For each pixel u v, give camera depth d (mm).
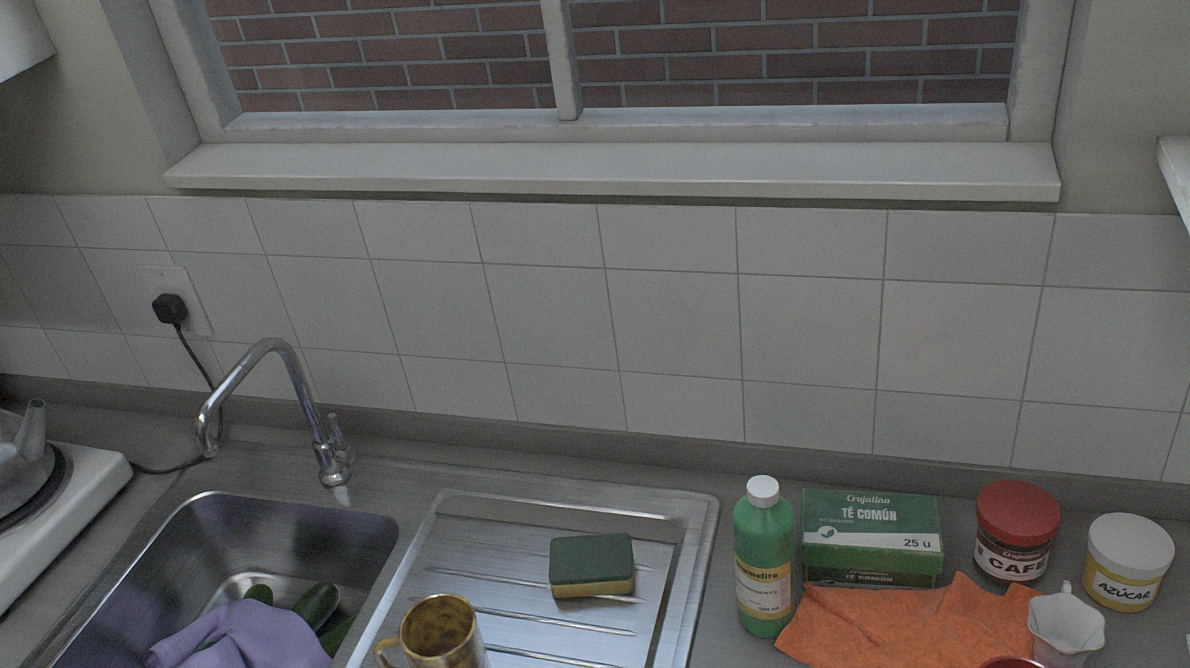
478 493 1221
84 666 1132
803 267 995
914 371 1034
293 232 1166
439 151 1099
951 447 1082
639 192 983
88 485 1250
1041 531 942
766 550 910
